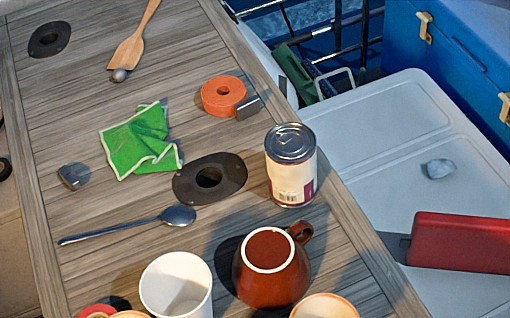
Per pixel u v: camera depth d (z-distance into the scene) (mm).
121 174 974
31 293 1645
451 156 1451
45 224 929
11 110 1108
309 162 840
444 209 1355
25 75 1172
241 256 786
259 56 1625
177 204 933
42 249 899
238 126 1028
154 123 1041
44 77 1162
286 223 893
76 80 1145
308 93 1729
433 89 1604
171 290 788
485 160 1433
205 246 879
